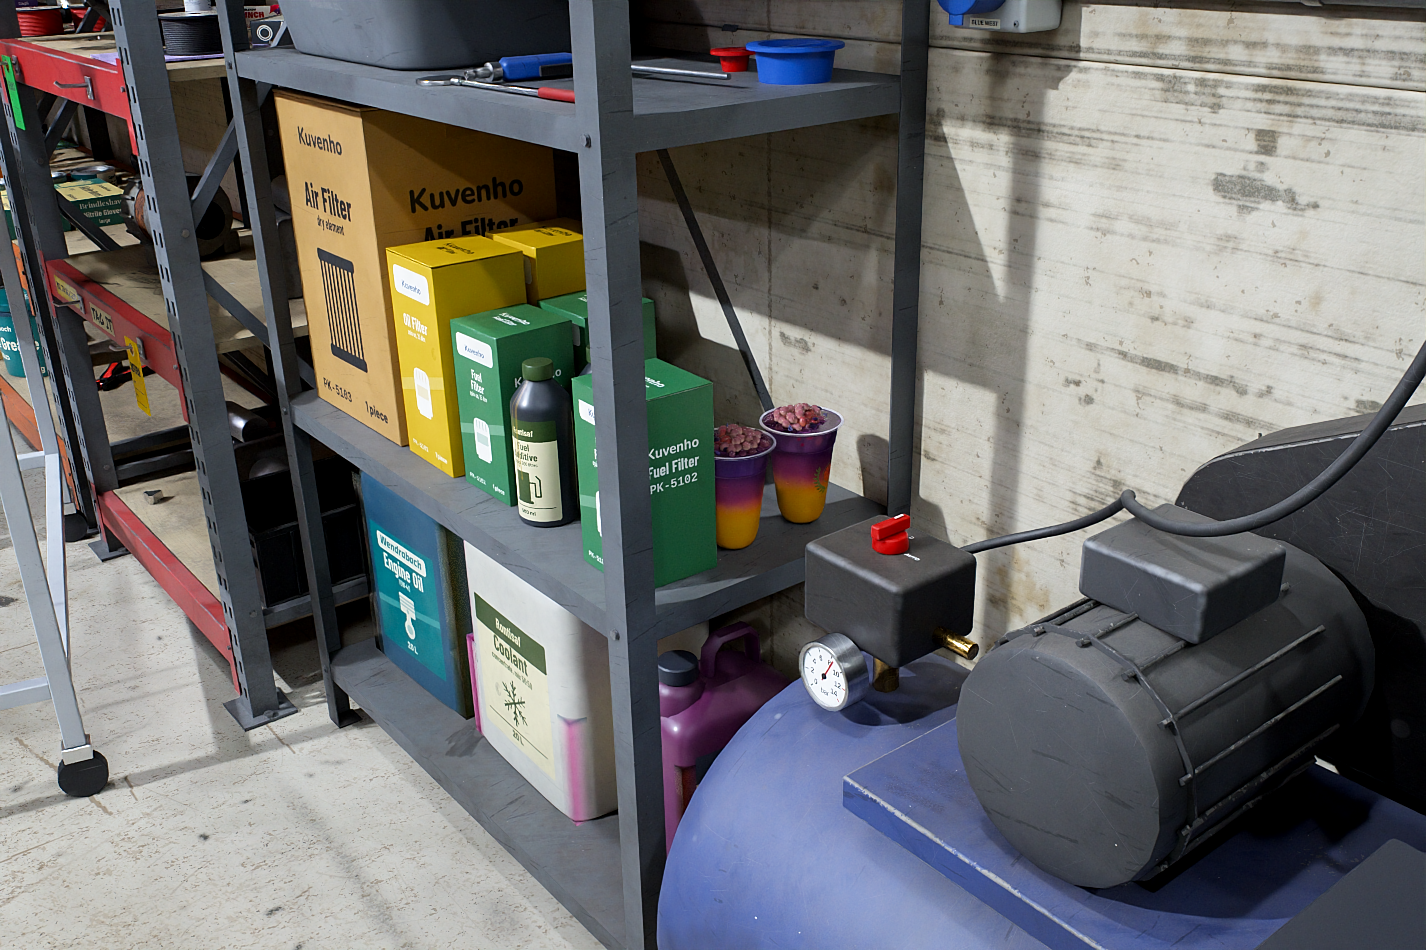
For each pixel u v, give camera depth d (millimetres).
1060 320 1320
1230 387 1191
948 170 1383
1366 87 1034
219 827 1963
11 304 2645
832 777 1155
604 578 1353
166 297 1965
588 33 1125
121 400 3258
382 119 1647
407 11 1484
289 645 2441
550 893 1683
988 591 1499
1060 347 1329
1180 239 1192
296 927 1768
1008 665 916
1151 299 1232
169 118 1854
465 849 1905
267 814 1989
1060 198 1282
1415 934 475
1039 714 905
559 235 1730
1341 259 1081
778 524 1555
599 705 1707
